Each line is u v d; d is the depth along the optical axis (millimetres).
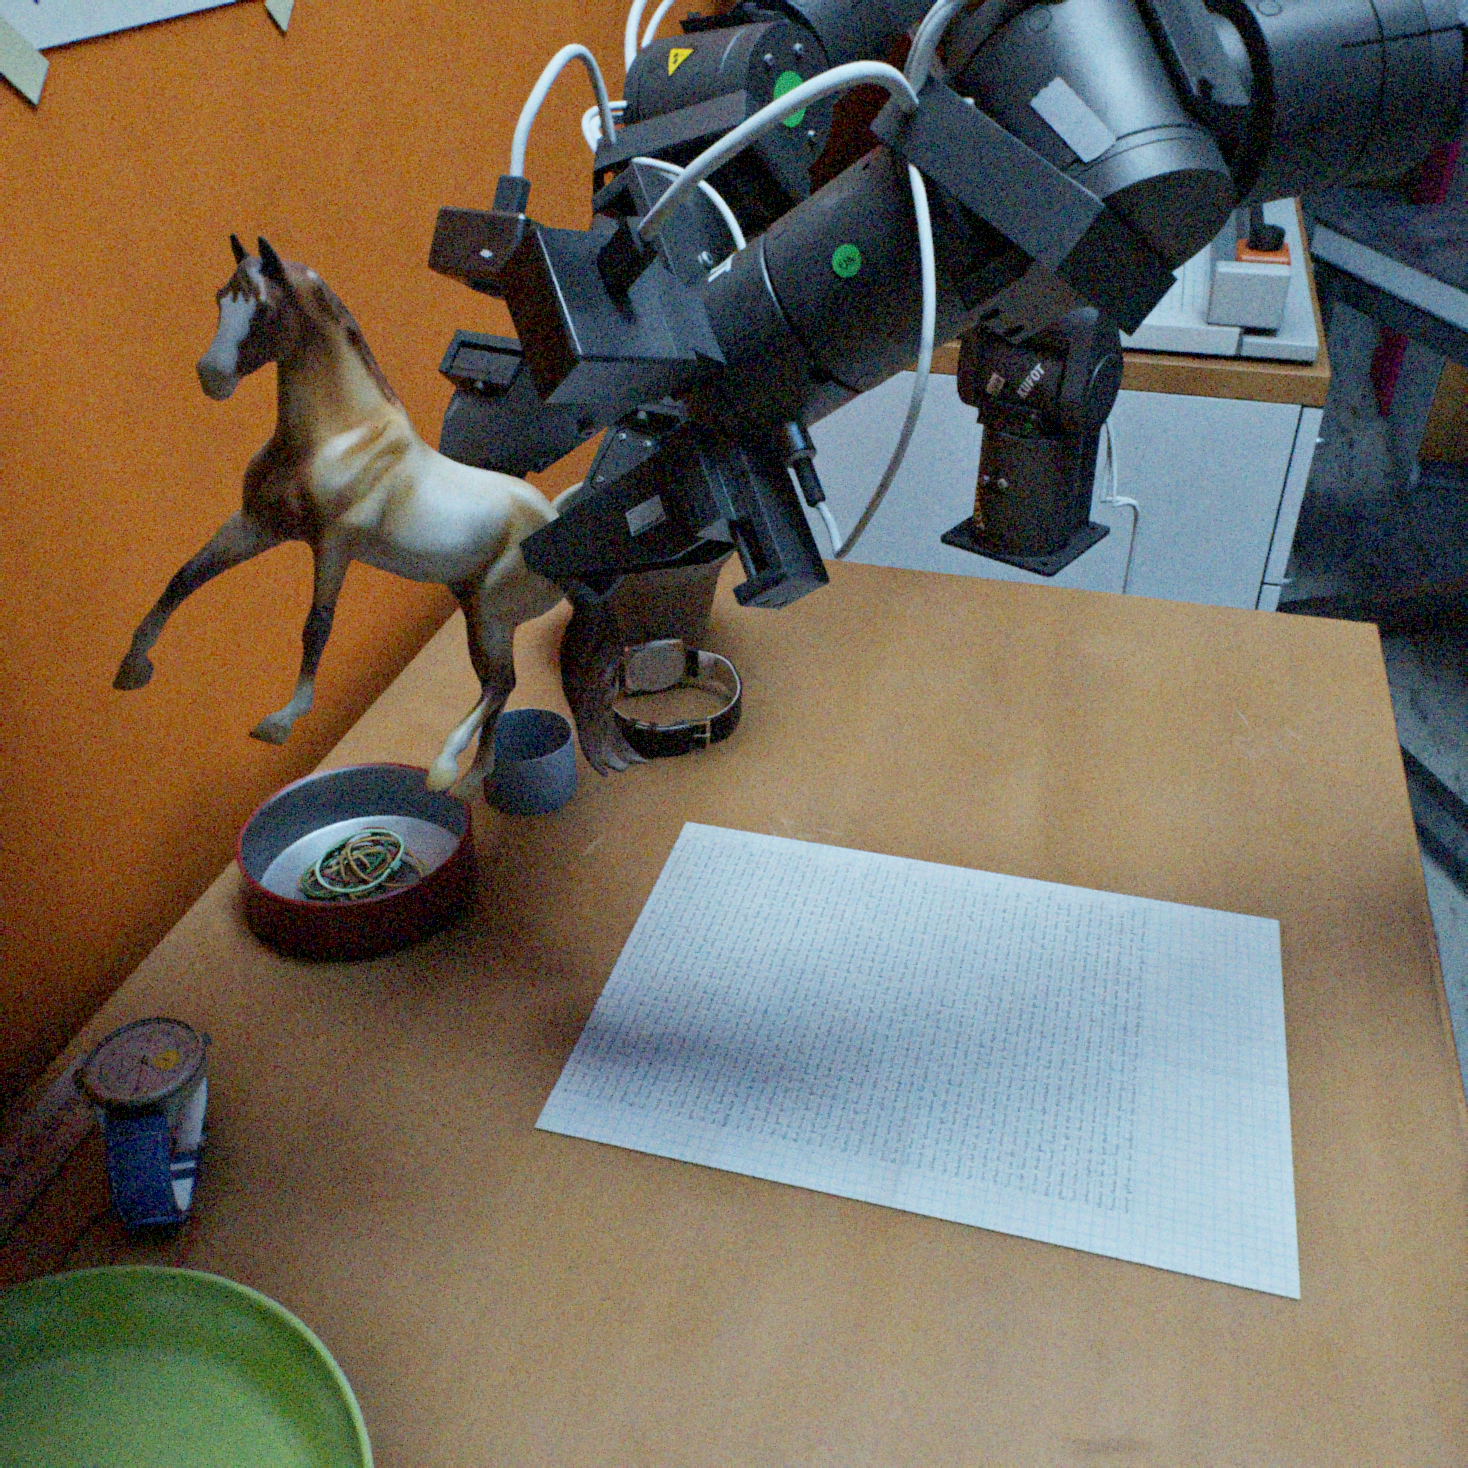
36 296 563
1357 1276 521
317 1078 604
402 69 805
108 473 618
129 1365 488
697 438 444
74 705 618
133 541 640
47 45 548
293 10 699
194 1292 490
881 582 965
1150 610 930
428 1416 480
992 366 931
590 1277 524
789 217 418
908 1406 482
